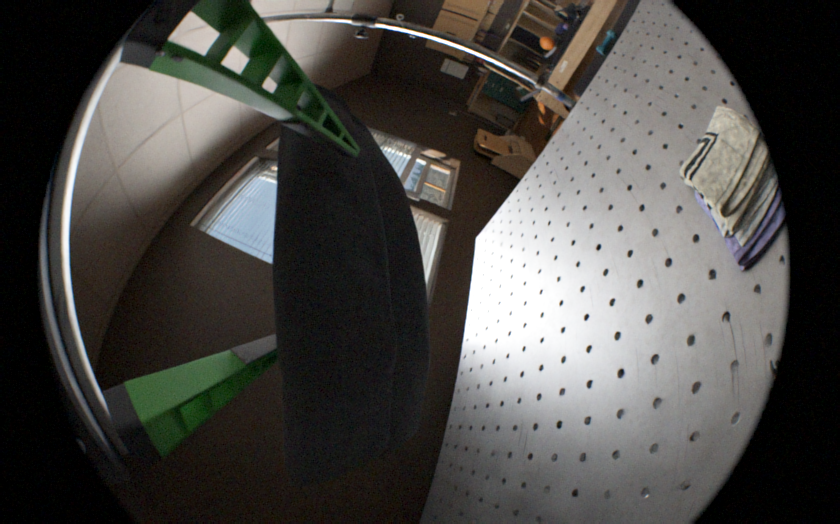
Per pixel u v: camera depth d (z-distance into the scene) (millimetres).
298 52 1573
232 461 691
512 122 3596
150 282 913
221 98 1107
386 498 841
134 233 814
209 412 57
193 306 997
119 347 614
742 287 58
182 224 1178
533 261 509
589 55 1486
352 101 2633
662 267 185
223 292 1110
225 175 1492
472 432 453
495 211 2170
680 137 143
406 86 3519
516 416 355
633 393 171
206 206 1337
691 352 113
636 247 237
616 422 173
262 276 1240
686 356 118
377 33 2709
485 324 627
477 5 2028
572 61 1327
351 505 774
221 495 541
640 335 195
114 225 597
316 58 1920
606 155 326
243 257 1251
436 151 2446
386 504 821
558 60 1403
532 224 563
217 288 1105
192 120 955
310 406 68
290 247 81
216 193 1416
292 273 79
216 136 1309
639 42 154
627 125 262
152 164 782
